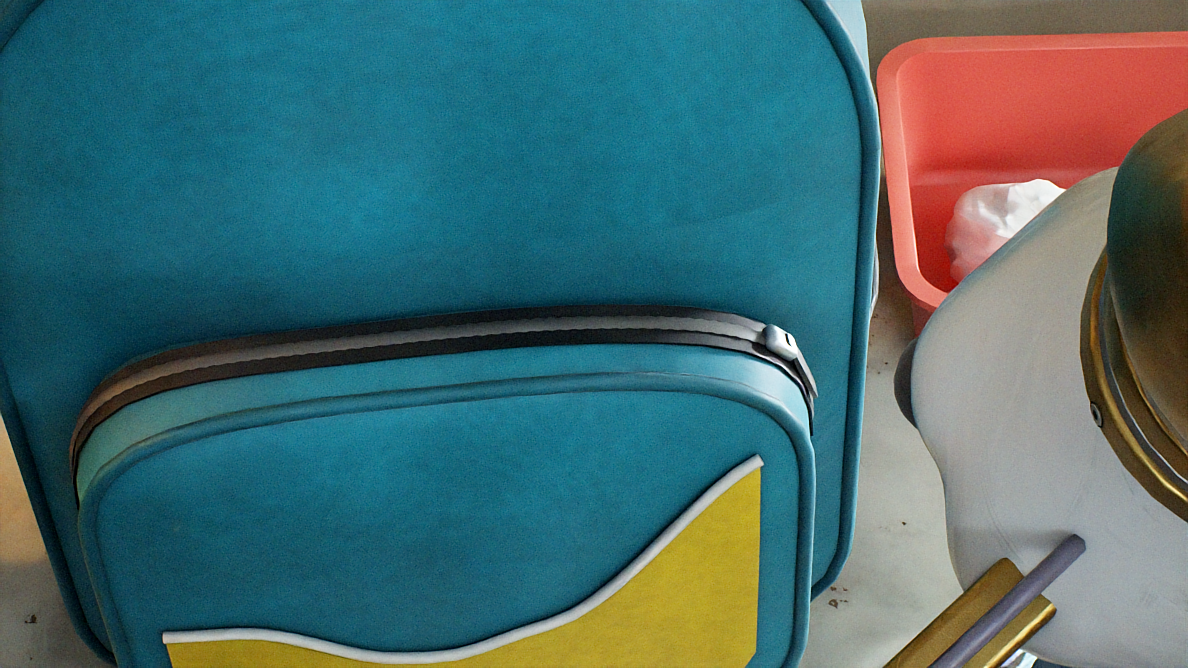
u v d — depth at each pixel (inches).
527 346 31.92
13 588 40.75
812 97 30.97
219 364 31.99
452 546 33.12
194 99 29.42
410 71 29.48
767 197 31.83
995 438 15.48
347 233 31.18
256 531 32.74
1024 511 15.26
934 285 44.23
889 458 41.90
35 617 40.37
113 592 33.94
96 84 29.32
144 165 30.03
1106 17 47.57
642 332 32.13
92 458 32.50
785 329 33.79
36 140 29.98
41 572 40.95
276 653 34.81
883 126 42.85
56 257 31.42
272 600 34.03
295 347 31.97
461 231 31.48
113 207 30.53
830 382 35.23
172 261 31.21
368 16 28.84
